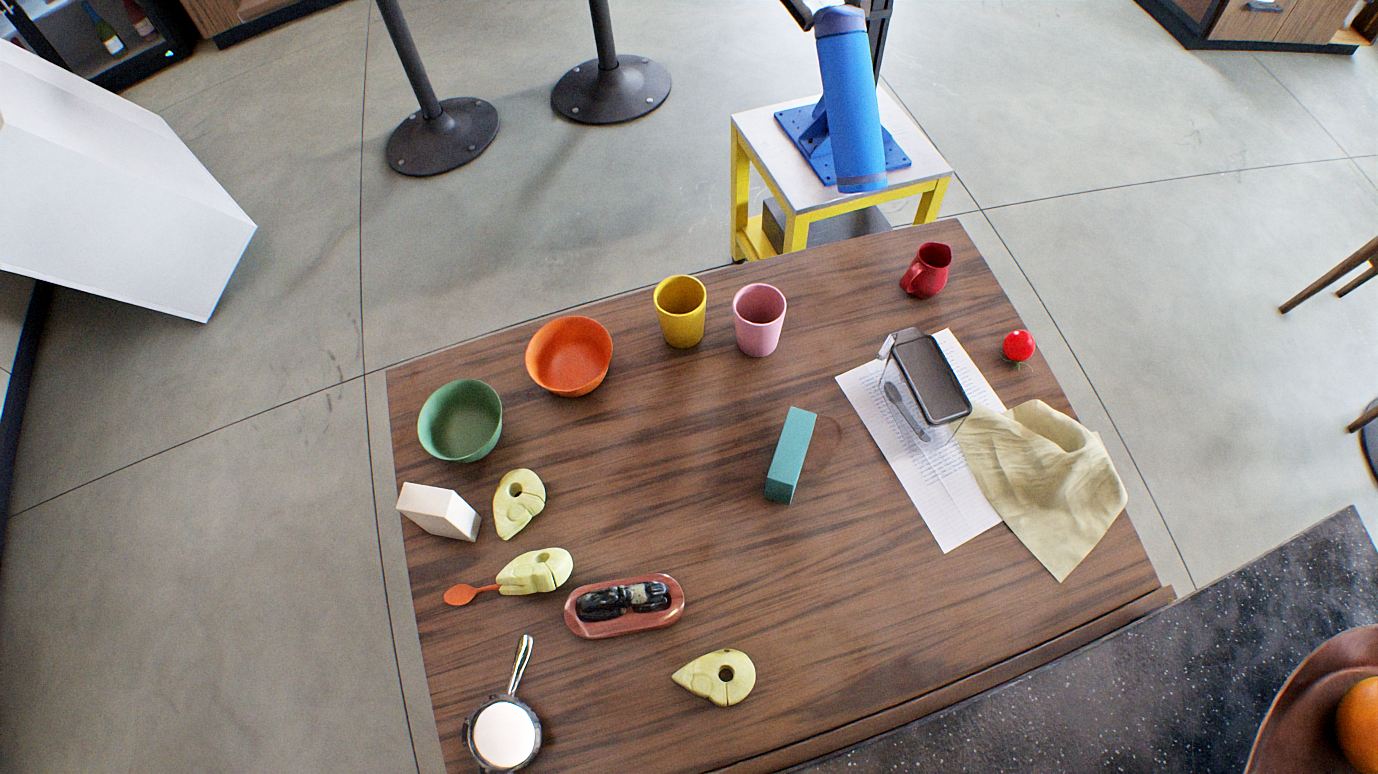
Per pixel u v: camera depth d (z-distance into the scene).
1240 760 0.413
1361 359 1.623
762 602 0.821
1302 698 0.386
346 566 1.400
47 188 1.077
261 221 1.842
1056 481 0.842
